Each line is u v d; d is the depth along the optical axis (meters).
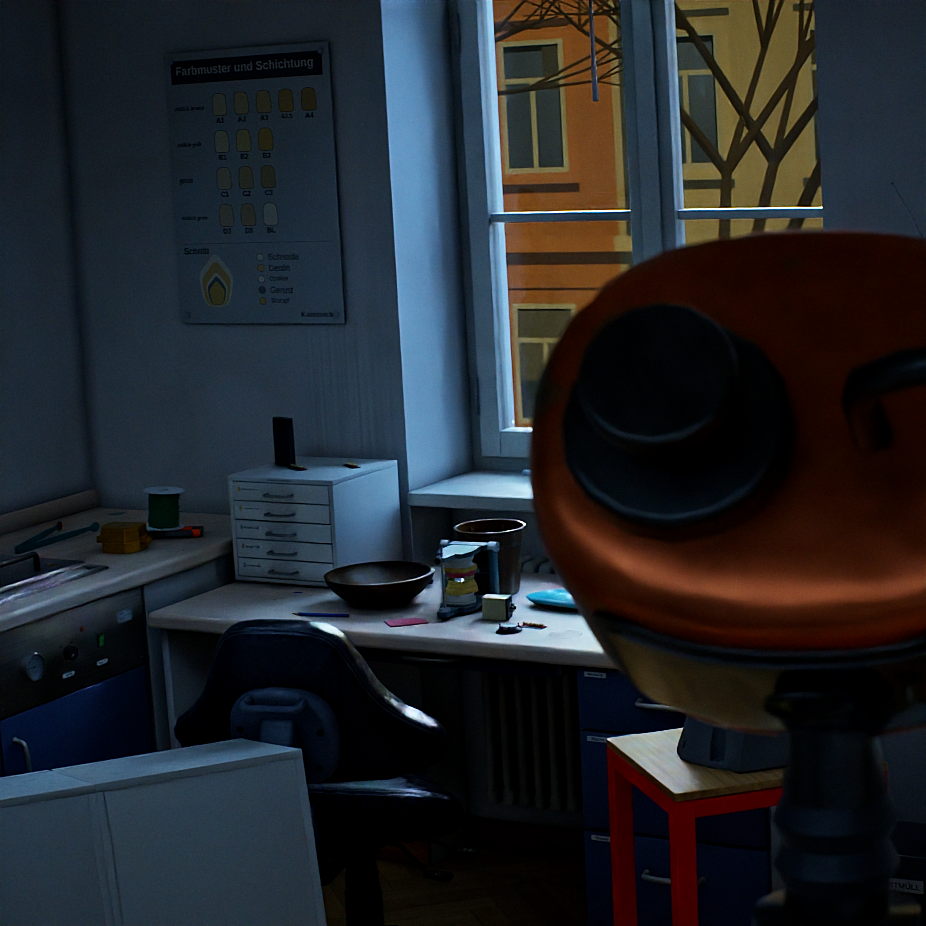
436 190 5.610
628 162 5.432
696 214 5.381
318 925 3.954
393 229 5.443
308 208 5.537
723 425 0.569
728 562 0.569
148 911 3.832
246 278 5.664
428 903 5.430
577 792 5.568
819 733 0.633
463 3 5.575
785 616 0.562
